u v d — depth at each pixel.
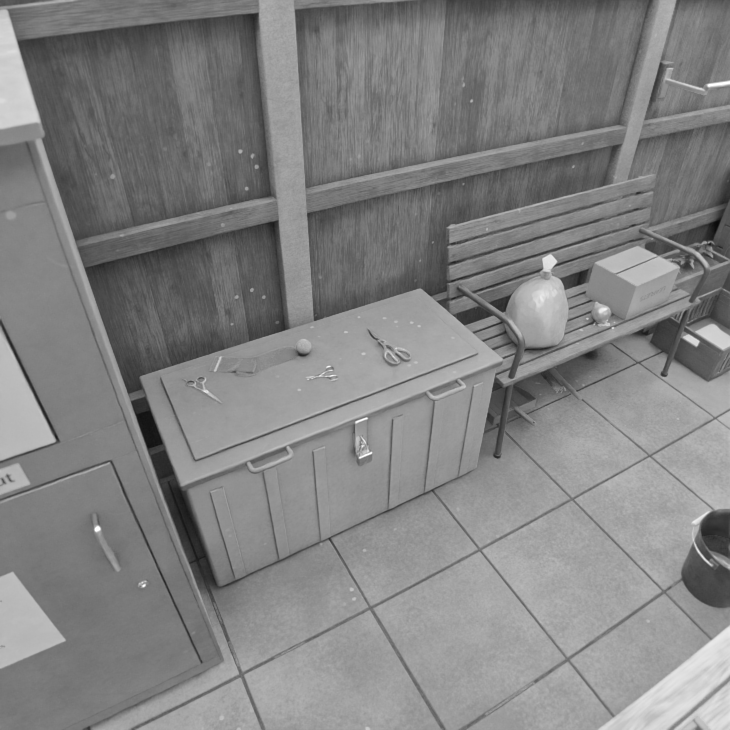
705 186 3.044
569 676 1.687
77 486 1.039
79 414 0.957
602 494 2.210
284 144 1.713
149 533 1.207
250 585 1.924
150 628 1.401
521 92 2.086
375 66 1.760
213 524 1.691
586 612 1.843
